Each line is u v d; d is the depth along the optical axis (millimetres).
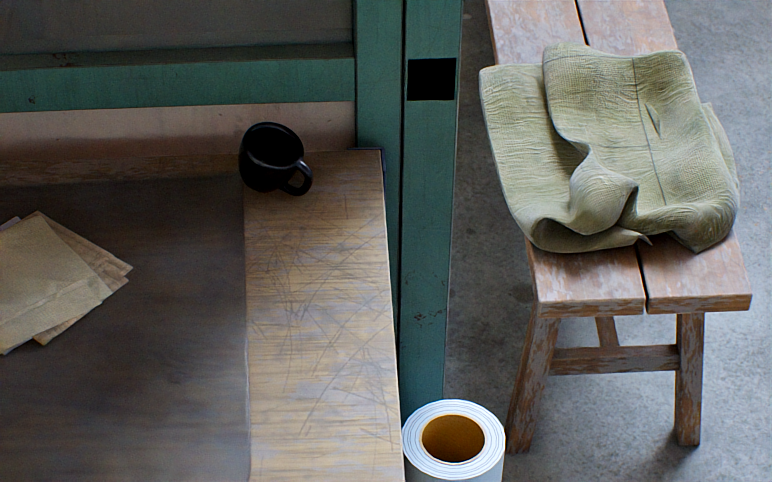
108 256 1558
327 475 1372
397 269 1856
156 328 1497
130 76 1642
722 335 2691
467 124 3097
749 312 2731
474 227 2885
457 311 2732
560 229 2229
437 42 1627
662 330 2700
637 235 2175
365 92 1669
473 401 2585
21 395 1434
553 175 2314
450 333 2695
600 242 2193
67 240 1572
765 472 2474
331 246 1579
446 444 1956
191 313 1512
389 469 1377
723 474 2472
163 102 1669
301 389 1443
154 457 1384
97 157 1737
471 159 3021
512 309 2736
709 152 2281
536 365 2388
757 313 2729
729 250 2211
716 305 2159
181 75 1645
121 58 1638
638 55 2438
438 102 1683
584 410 2571
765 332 2696
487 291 2767
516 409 2445
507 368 2637
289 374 1456
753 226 2891
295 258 1567
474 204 2930
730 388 2604
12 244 1554
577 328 2704
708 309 2164
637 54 2540
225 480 1367
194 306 1518
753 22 3360
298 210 1617
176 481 1365
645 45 2559
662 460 2494
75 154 1732
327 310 1515
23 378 1449
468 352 2663
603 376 2624
